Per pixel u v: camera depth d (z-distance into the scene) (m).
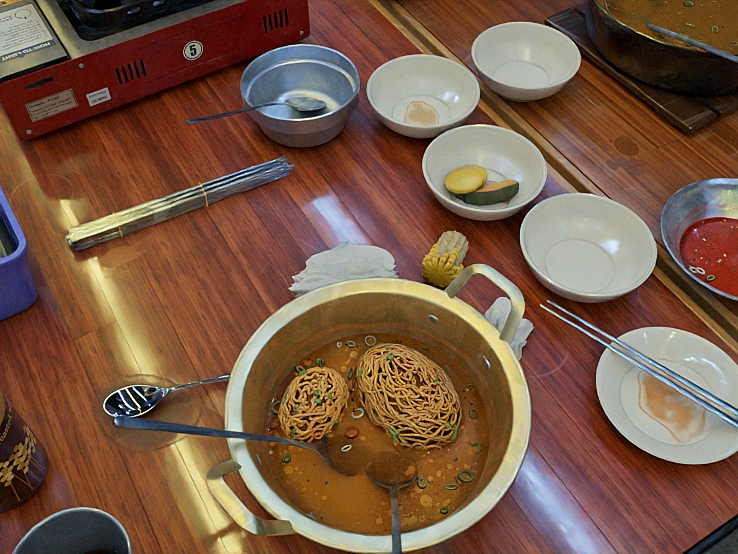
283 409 0.607
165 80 0.875
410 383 0.605
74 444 0.627
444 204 0.747
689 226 0.756
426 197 0.794
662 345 0.667
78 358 0.677
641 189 0.800
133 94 0.865
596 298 0.668
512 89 0.842
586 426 0.635
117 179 0.812
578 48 0.930
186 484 0.606
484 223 0.772
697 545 0.576
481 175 0.774
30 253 0.751
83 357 0.678
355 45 0.953
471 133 0.802
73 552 0.540
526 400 0.569
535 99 0.859
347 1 1.011
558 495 0.599
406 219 0.776
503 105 0.883
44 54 0.795
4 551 0.574
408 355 0.628
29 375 0.667
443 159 0.800
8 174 0.818
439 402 0.597
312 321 0.633
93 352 0.681
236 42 0.891
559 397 0.652
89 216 0.780
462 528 0.510
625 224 0.730
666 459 0.593
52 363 0.674
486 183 0.798
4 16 0.836
